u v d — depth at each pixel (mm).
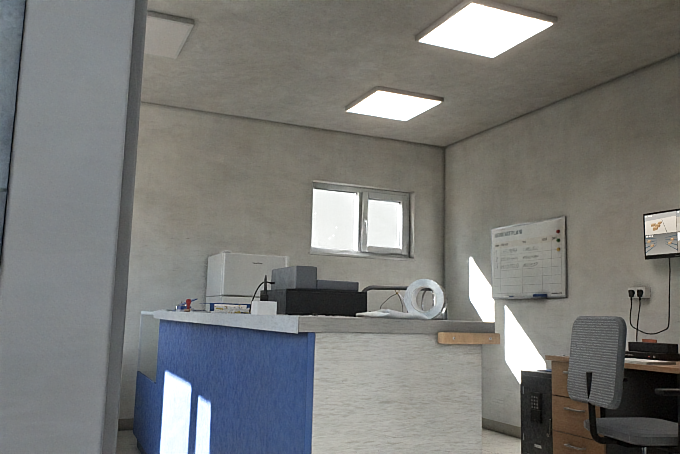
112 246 280
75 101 281
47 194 272
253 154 5921
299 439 1652
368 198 6448
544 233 5265
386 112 5550
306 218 6056
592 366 3127
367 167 6373
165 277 5487
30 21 277
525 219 5513
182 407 3017
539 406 4506
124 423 5229
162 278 5476
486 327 1863
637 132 4513
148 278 5431
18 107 272
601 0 3588
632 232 4484
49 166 274
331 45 4289
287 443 1728
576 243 4955
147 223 5478
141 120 5556
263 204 5905
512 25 3843
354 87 5067
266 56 4504
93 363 272
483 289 5967
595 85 4878
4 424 256
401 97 5159
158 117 5616
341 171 6255
